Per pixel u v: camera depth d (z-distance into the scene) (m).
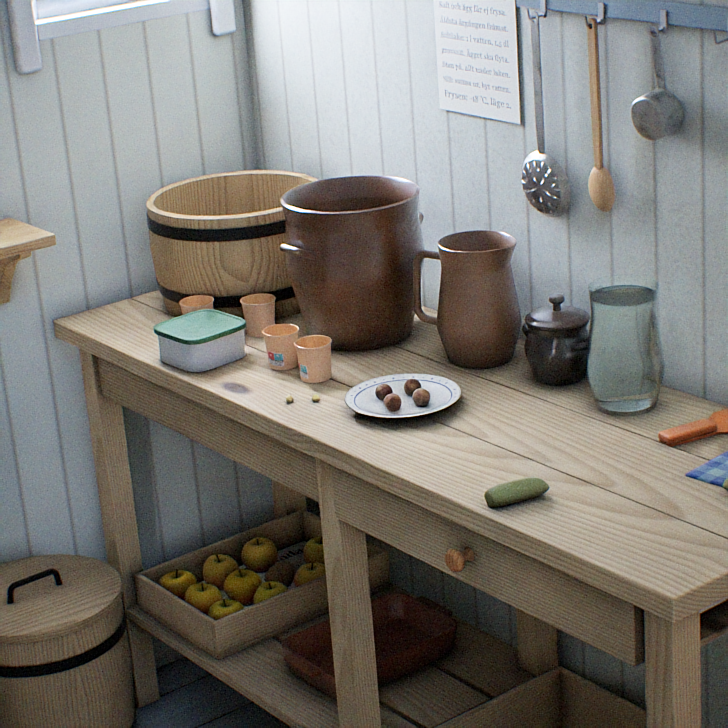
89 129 3.273
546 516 2.357
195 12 3.353
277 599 3.282
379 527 2.627
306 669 3.071
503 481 2.471
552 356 2.760
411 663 3.129
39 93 3.194
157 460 3.540
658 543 2.260
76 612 3.152
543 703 3.069
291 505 3.636
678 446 2.540
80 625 3.123
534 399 2.747
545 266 2.916
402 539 2.586
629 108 2.667
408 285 2.980
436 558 2.530
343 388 2.850
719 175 2.560
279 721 3.436
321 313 2.982
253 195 3.406
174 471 3.572
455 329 2.858
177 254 3.154
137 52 3.297
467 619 3.369
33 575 3.222
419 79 3.046
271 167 3.485
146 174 3.371
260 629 3.274
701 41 2.519
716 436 2.563
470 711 2.970
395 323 2.998
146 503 3.548
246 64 3.451
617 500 2.387
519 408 2.717
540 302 2.951
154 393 3.125
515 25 2.811
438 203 3.096
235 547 3.540
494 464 2.527
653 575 2.181
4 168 3.187
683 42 2.546
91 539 3.488
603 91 2.701
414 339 3.042
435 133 3.051
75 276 3.328
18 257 3.100
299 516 3.623
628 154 2.695
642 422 2.631
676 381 2.745
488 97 2.909
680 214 2.642
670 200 2.651
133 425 3.486
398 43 3.065
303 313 3.030
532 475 2.483
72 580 3.271
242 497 3.694
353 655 2.817
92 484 3.459
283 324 2.976
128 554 3.415
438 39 2.970
